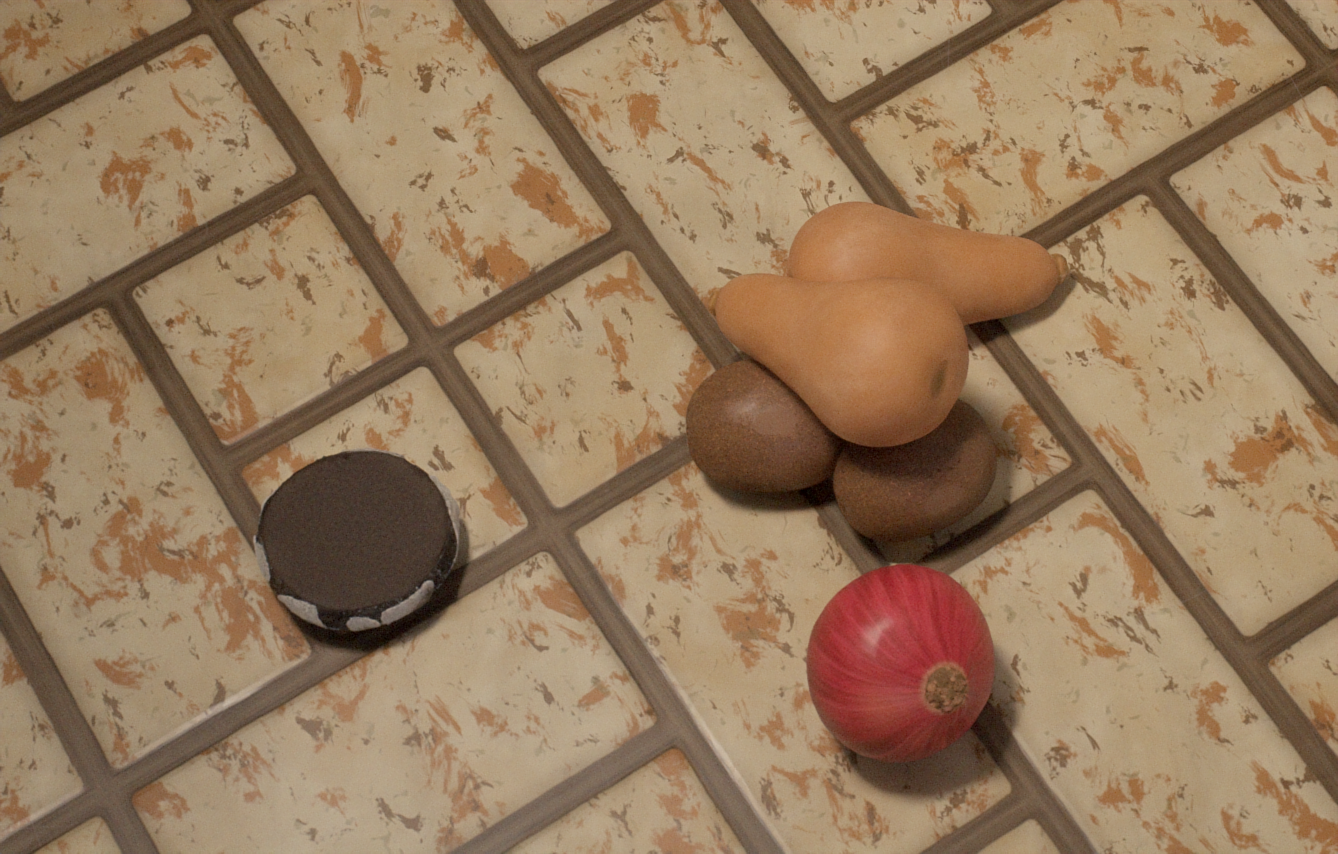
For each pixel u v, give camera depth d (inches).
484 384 52.28
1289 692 49.25
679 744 48.88
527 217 54.00
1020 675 49.44
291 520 49.96
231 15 56.31
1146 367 52.34
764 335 49.42
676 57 55.74
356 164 54.61
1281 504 50.98
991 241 52.05
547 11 56.29
